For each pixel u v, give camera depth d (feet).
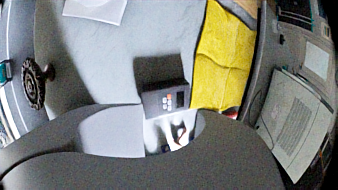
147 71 0.735
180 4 0.595
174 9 0.603
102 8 0.450
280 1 2.693
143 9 0.563
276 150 0.861
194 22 0.665
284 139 0.738
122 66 0.679
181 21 0.646
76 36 0.503
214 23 0.678
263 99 1.267
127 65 0.685
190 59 0.772
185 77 0.822
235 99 1.066
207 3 0.606
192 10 0.626
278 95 0.946
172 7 0.595
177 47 0.715
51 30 0.395
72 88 0.626
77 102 0.678
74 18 0.445
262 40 0.823
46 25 0.354
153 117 0.772
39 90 0.316
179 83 0.723
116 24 0.528
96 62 0.618
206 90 0.905
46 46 0.418
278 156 0.789
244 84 1.022
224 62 0.837
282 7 2.752
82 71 0.608
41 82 0.326
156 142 1.030
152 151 1.075
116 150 0.181
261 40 0.839
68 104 0.658
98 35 0.555
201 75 0.831
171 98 0.743
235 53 0.828
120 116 0.192
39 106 0.345
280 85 0.901
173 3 0.585
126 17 0.559
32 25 1.295
